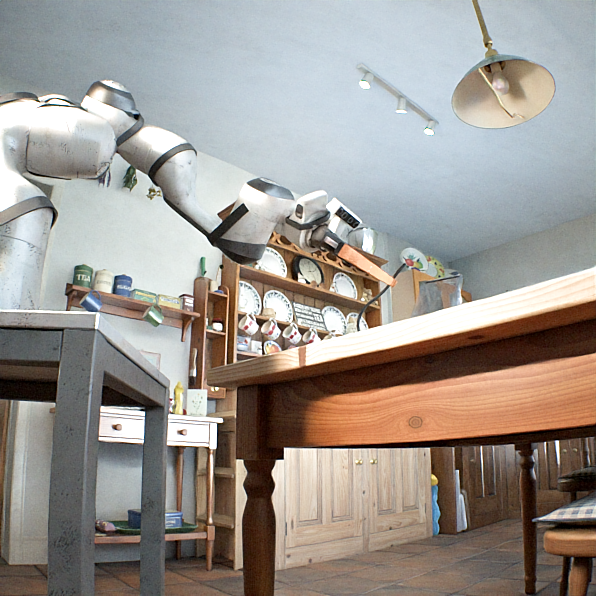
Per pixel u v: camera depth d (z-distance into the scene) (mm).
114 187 2841
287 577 2159
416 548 2786
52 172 690
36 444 2217
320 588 1954
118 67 2526
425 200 3999
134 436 2186
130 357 534
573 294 490
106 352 449
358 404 795
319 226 998
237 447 977
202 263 3110
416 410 708
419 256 4563
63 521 364
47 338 411
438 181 3711
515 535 2919
